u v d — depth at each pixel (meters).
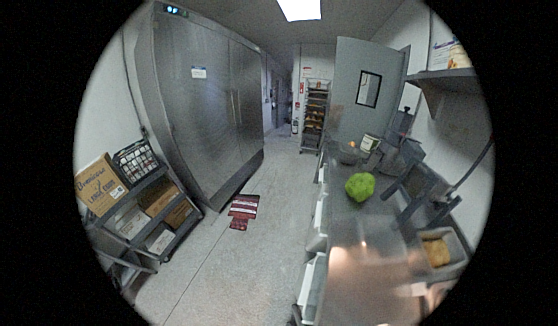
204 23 0.330
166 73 0.319
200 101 0.631
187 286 0.412
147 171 0.486
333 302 0.132
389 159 0.525
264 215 1.254
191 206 0.990
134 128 0.479
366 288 0.141
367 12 0.444
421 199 0.187
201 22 0.308
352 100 0.942
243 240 0.958
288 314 0.385
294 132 2.904
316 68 1.978
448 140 0.224
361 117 0.998
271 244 0.951
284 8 0.679
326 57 1.757
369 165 0.582
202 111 0.678
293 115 2.836
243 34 1.273
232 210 1.252
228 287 0.530
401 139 0.447
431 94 0.262
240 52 0.788
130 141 0.461
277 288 0.582
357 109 0.971
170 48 0.258
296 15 0.814
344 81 0.866
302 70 2.102
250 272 0.687
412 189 0.244
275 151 2.697
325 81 2.091
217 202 1.070
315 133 2.363
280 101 4.027
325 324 0.085
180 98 0.473
